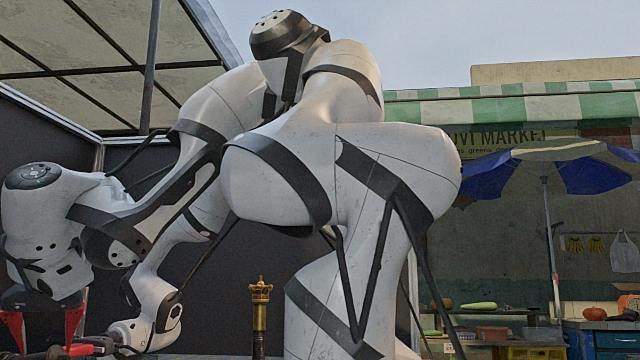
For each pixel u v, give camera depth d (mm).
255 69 785
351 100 550
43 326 1606
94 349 993
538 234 4889
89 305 1794
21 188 627
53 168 664
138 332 1094
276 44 687
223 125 752
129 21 3423
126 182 1894
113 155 1932
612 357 3479
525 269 4824
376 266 409
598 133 5051
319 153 450
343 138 456
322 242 1719
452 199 462
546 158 3437
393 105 3204
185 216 1140
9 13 3313
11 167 1487
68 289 687
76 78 4391
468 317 4784
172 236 1168
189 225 1135
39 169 659
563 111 3035
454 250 4958
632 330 3521
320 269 431
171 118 5331
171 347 1709
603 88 3243
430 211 451
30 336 1546
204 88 775
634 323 3491
